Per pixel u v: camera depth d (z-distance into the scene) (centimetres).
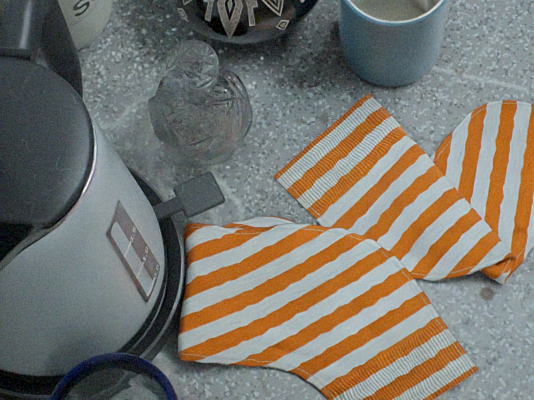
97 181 82.0
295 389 97.3
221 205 102.8
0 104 81.5
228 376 97.9
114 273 88.5
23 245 79.3
